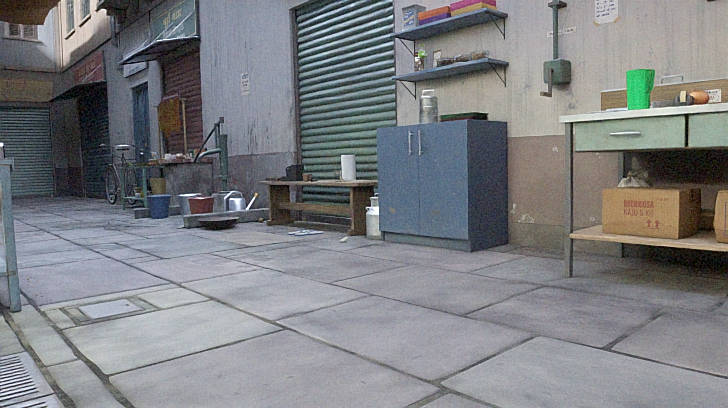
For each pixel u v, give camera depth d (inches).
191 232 192.00
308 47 210.04
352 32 189.48
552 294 89.46
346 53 193.75
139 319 81.19
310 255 136.09
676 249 112.30
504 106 142.27
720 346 61.58
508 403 49.54
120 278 112.54
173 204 270.30
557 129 131.26
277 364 61.42
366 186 172.97
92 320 81.08
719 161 104.75
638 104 90.39
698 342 63.41
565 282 97.64
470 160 131.46
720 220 83.59
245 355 64.63
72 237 185.92
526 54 136.01
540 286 96.13
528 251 130.95
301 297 92.69
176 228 204.82
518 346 65.16
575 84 126.75
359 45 187.17
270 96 229.33
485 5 135.99
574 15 125.38
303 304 87.98
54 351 66.87
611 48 119.46
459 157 132.47
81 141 482.74
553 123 131.94
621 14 117.05
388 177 152.14
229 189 264.13
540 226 136.90
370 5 182.15
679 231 88.92
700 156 107.37
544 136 134.09
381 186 154.62
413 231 146.34
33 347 68.79
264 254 139.48
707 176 106.66
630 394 50.26
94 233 196.72
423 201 142.71
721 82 92.56
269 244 158.36
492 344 65.95
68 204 384.29
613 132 92.80
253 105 240.63
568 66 125.94
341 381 56.06
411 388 53.76
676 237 88.90
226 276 112.13
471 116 135.97
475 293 92.12
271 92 228.50
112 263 131.11
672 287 90.93
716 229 84.16
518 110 139.15
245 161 249.91
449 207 136.12
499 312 79.86
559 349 63.39
